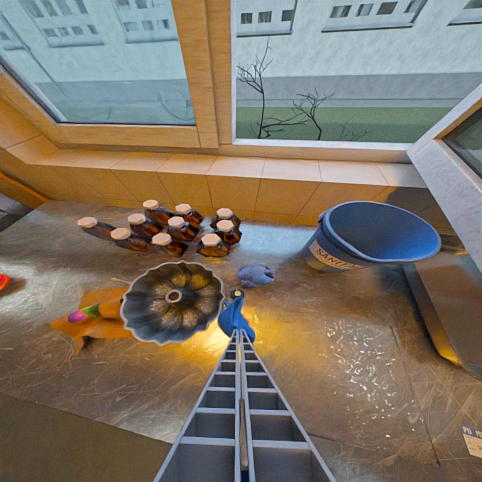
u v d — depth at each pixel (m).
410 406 0.296
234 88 0.434
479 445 0.266
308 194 0.539
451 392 0.305
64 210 0.689
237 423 0.064
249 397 0.080
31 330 0.399
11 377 0.343
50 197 0.868
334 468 0.257
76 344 0.359
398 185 0.454
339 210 0.372
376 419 0.288
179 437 0.059
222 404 0.081
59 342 0.380
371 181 0.471
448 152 0.351
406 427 0.281
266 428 0.067
